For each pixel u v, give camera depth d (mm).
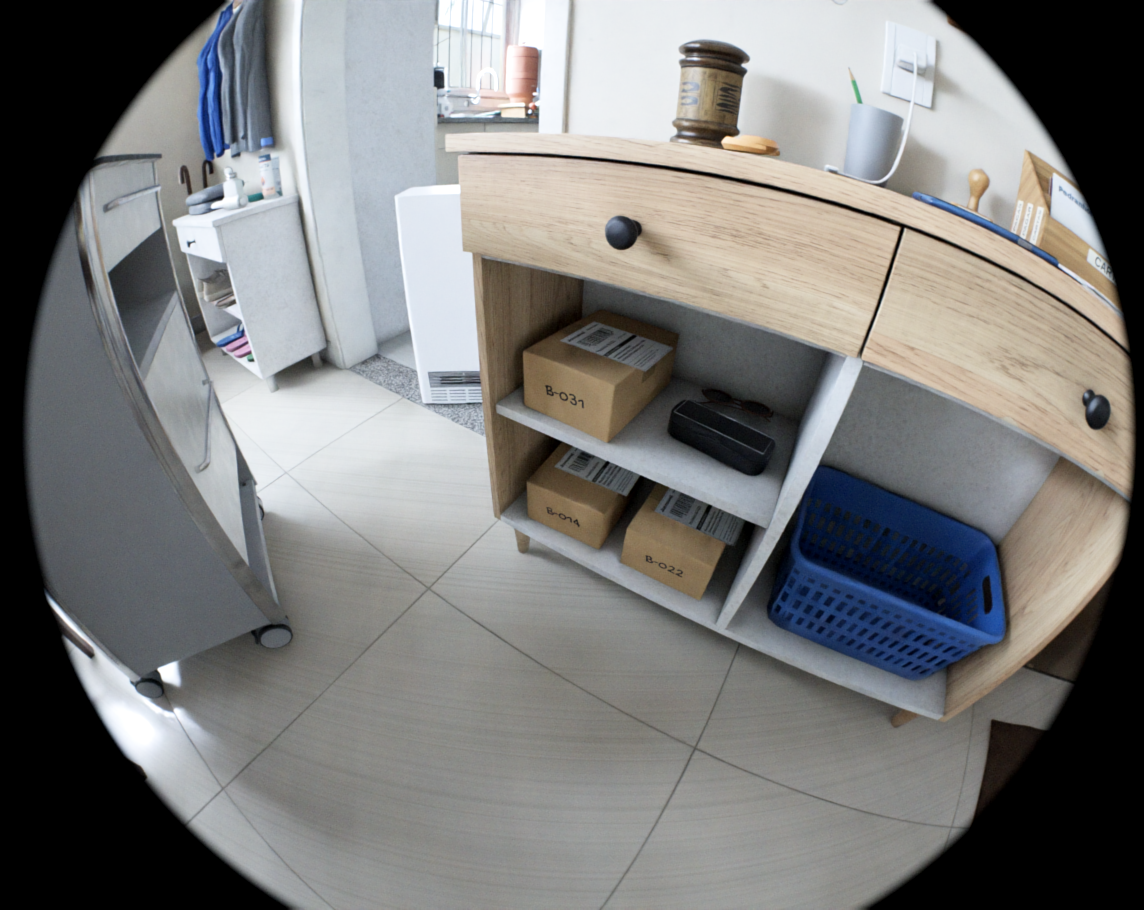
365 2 935
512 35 2706
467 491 1094
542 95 653
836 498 724
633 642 796
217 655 656
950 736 569
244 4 729
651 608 858
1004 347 268
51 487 298
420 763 584
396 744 604
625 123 627
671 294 425
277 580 826
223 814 407
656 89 571
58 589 327
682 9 472
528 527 839
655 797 564
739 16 442
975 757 509
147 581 460
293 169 1135
